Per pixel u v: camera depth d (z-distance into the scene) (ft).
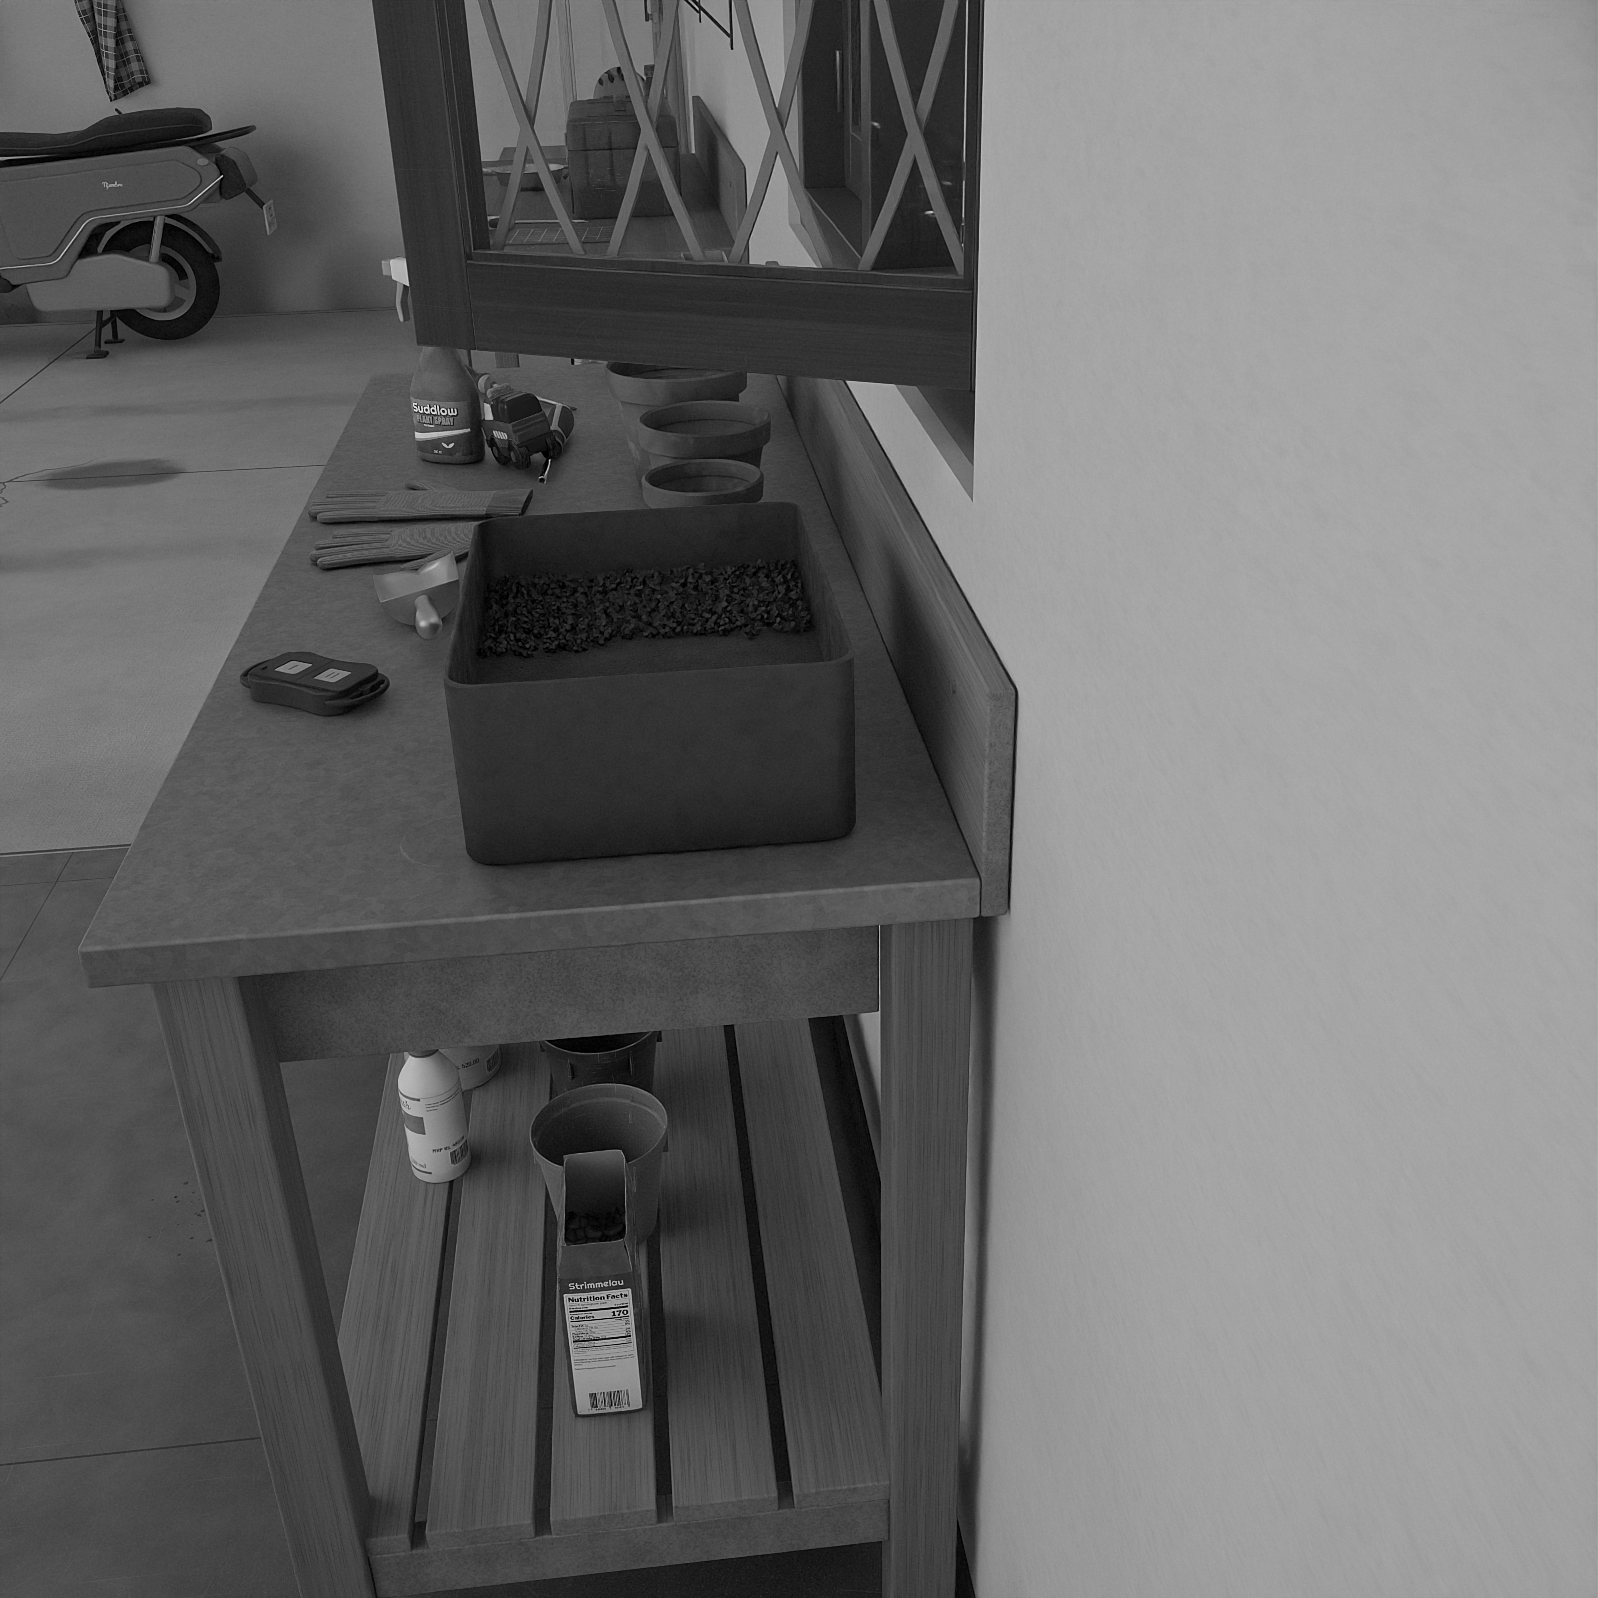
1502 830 1.442
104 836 9.274
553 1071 5.669
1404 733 1.617
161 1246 6.339
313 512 5.746
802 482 6.006
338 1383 4.148
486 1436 4.597
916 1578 4.570
